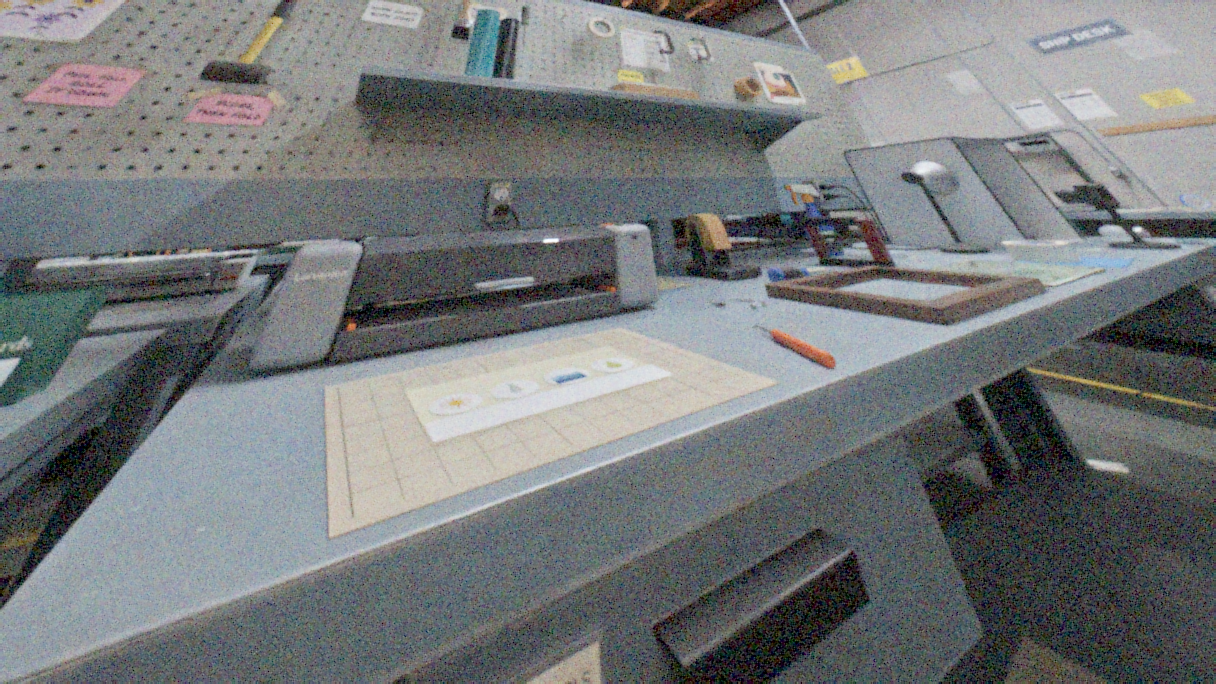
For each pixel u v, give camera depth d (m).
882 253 0.841
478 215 0.892
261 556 0.177
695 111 1.157
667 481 0.238
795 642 0.206
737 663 0.193
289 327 0.410
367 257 0.475
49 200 0.633
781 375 0.338
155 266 0.893
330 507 0.204
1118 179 2.826
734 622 0.203
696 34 1.774
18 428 0.309
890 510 0.285
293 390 0.353
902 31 4.369
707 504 0.239
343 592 0.169
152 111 0.764
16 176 0.635
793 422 0.290
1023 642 0.625
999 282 0.572
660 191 1.143
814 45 5.237
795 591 0.219
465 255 0.520
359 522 0.193
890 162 1.302
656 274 0.887
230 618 0.155
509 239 0.563
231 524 0.197
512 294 0.584
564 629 0.191
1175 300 0.778
